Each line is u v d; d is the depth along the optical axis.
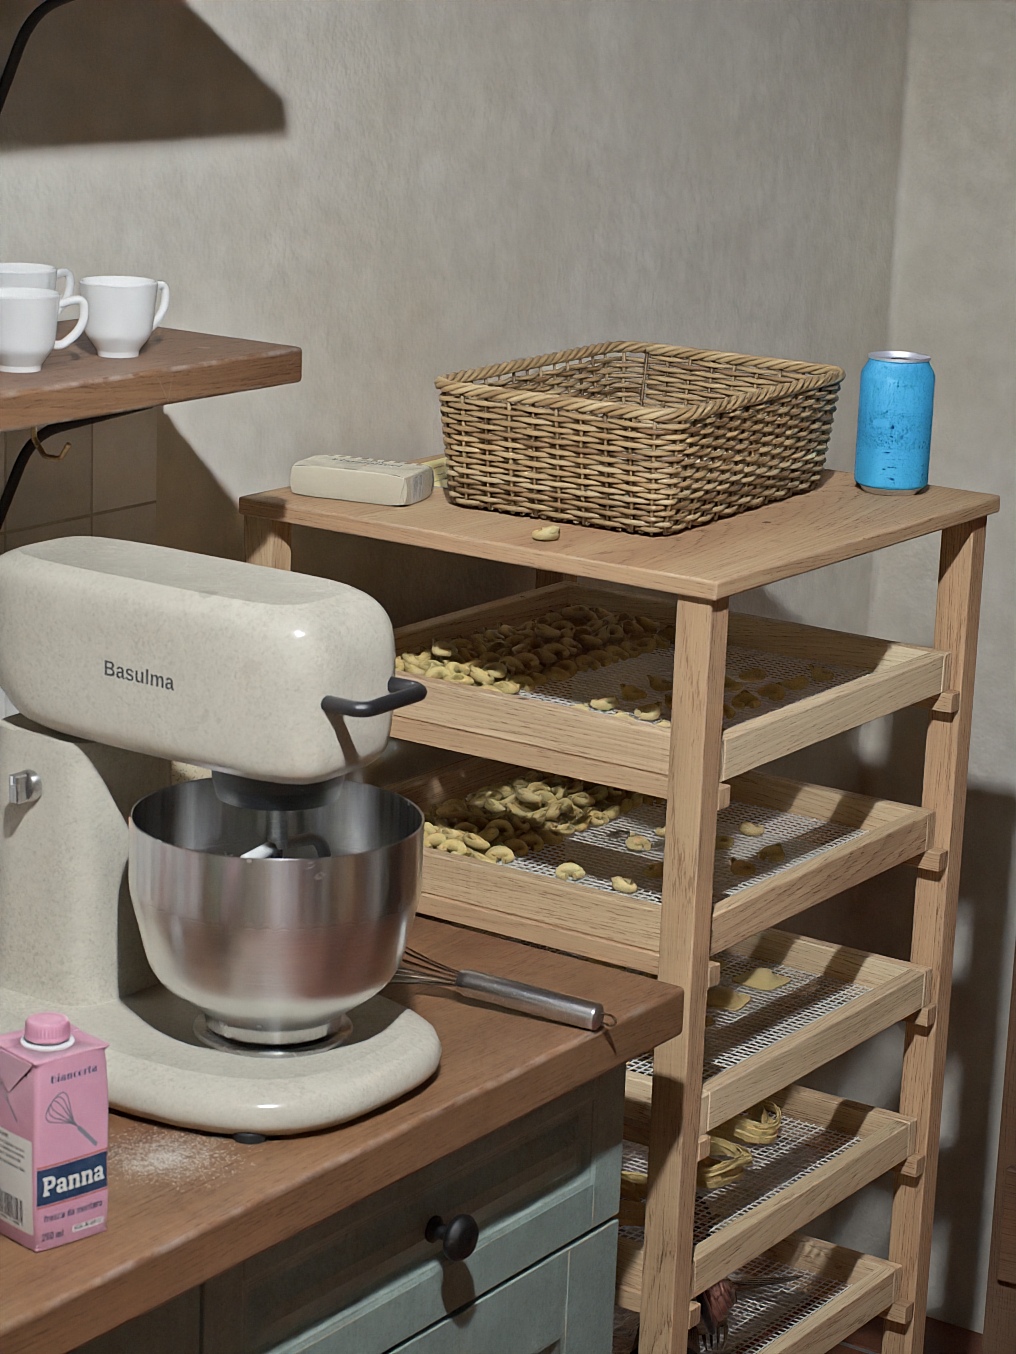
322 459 2.670
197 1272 1.910
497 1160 2.271
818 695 2.616
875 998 2.775
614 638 2.849
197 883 2.022
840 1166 2.783
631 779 2.504
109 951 2.178
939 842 2.840
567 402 2.527
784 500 2.714
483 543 2.500
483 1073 2.174
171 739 2.064
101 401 2.193
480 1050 2.217
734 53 3.248
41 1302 1.799
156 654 2.056
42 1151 1.848
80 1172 1.871
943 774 2.824
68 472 2.486
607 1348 2.442
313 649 2.004
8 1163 1.867
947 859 2.836
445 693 2.602
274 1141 2.042
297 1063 2.081
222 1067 2.069
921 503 2.725
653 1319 2.556
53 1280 1.828
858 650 2.827
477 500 2.614
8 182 2.392
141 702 2.072
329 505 2.614
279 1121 2.032
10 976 2.197
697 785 2.435
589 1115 2.363
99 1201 1.886
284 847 2.105
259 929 2.019
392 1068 2.096
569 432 2.540
